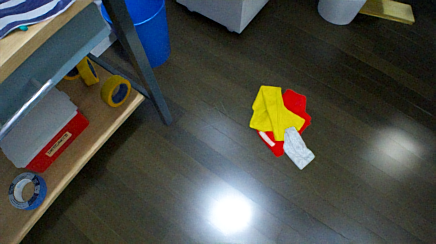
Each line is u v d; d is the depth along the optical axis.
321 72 1.233
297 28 1.352
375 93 1.179
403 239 0.909
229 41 1.323
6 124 0.392
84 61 0.885
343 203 0.978
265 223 0.957
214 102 1.176
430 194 0.975
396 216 0.947
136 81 1.233
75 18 0.445
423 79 1.210
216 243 0.931
